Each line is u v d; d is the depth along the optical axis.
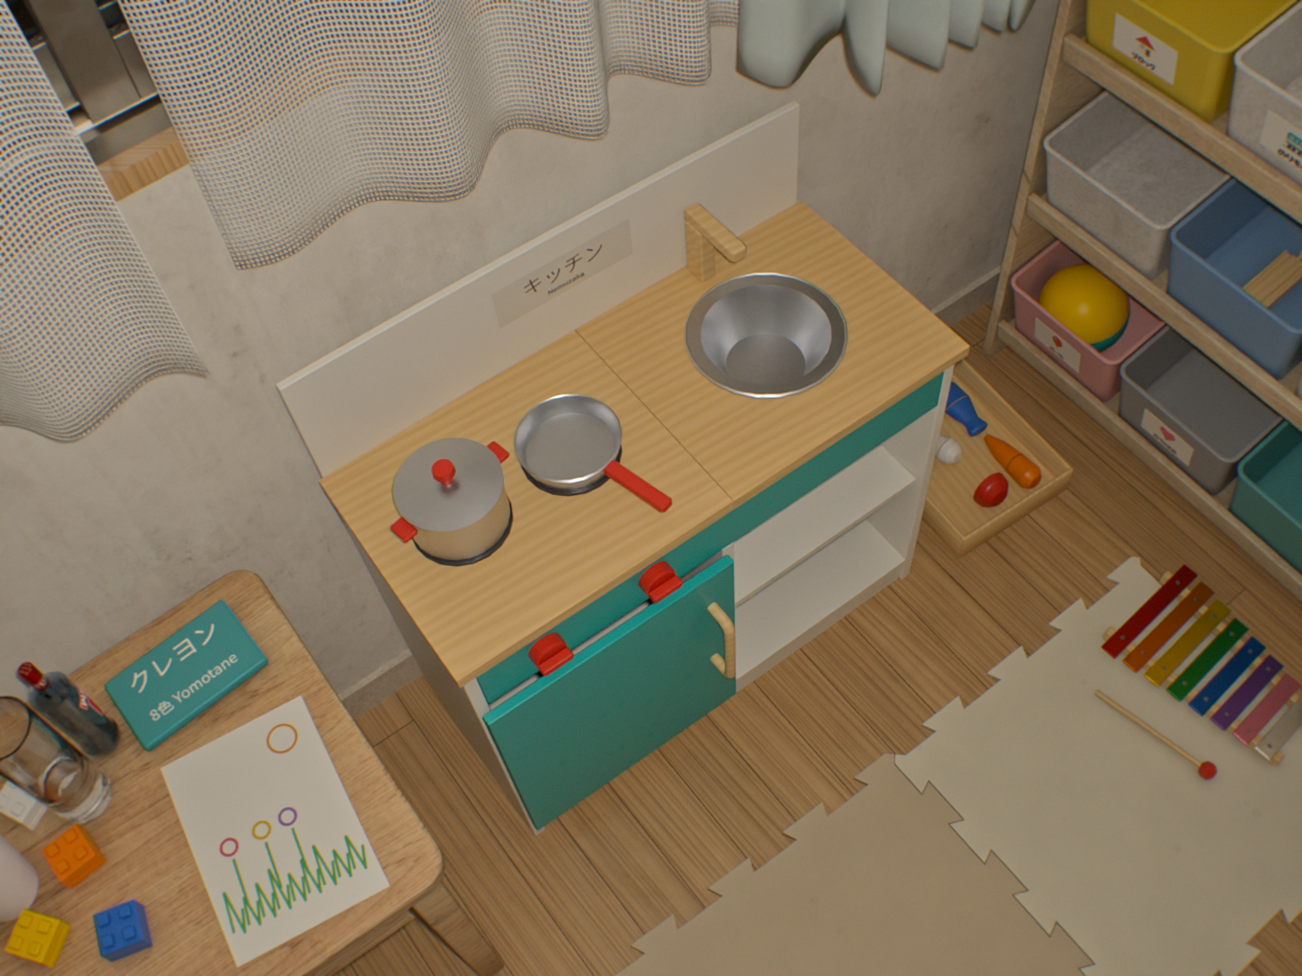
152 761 1.123
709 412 1.222
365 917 1.035
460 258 1.153
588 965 1.408
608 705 1.306
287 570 1.312
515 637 1.103
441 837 1.501
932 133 1.495
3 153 0.737
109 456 1.047
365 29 0.915
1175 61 1.239
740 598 1.391
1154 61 1.267
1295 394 1.380
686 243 1.286
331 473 1.212
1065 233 1.542
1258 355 1.385
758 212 1.341
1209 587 1.615
